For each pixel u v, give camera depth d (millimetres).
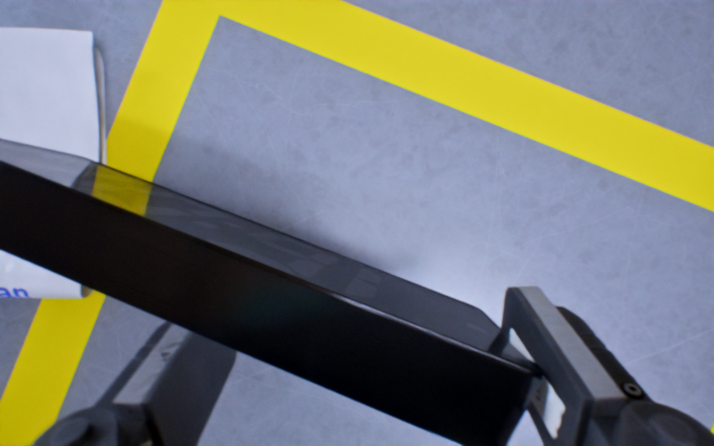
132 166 209
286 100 209
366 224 208
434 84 208
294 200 208
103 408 63
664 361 205
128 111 210
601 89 207
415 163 208
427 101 208
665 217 206
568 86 207
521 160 207
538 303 85
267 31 209
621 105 207
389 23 209
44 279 193
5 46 194
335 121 209
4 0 212
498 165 207
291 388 207
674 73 207
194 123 209
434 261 207
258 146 209
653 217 206
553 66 207
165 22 210
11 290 193
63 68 196
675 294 205
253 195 209
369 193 208
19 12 211
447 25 208
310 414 207
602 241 206
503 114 207
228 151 209
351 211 208
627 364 205
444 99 208
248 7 210
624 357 205
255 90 209
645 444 52
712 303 205
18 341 209
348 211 208
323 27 209
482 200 207
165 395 70
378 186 208
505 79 207
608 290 206
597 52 207
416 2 209
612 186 206
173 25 210
